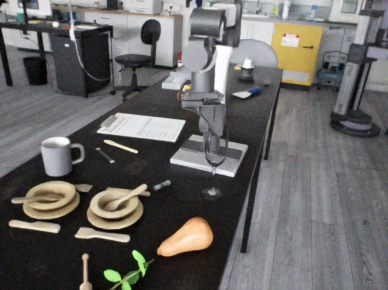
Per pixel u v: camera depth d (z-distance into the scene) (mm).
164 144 1175
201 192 919
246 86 1914
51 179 935
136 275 639
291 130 3288
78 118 3261
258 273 1624
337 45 4731
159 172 1002
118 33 5192
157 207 847
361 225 2005
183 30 5292
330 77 4609
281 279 1599
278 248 1788
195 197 896
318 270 1663
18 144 2699
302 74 4432
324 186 2381
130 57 3719
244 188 949
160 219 805
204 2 5023
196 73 762
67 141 967
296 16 4727
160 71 5134
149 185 935
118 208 815
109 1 5182
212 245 735
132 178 963
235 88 1864
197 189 931
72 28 3500
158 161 1063
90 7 5467
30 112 3332
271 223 1974
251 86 1920
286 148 2911
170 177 980
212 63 752
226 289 1528
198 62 688
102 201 815
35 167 988
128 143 1167
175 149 1145
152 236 750
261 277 1603
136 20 5019
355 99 3431
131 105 1519
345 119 3319
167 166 1037
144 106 1517
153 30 3532
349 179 2490
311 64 4348
